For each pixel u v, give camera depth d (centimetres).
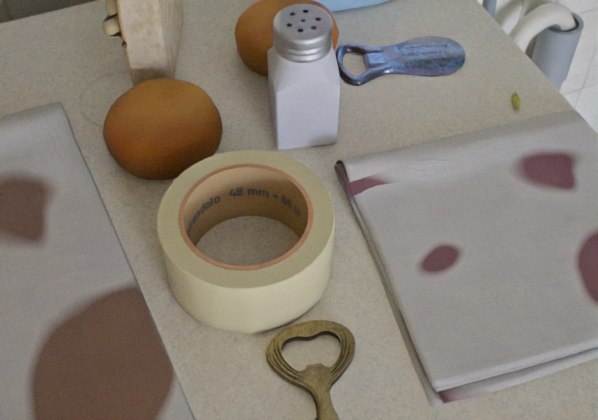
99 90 64.1
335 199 57.0
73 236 54.3
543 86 64.3
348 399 47.5
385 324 50.6
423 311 50.6
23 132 59.5
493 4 93.6
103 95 63.8
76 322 50.1
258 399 47.5
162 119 57.0
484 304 51.1
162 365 48.4
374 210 55.7
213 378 48.3
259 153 53.2
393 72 65.2
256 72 64.2
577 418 46.7
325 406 46.6
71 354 48.7
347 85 64.5
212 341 49.9
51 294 51.4
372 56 66.0
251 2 71.2
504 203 56.2
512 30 100.7
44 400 46.9
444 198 56.6
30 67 65.9
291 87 55.4
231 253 54.1
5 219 55.2
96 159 59.5
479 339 49.4
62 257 53.2
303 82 55.3
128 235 55.1
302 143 59.7
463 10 70.4
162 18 59.2
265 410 47.0
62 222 55.0
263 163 52.6
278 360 48.5
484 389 47.6
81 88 64.3
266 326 49.7
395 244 53.8
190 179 51.8
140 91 59.2
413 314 50.4
